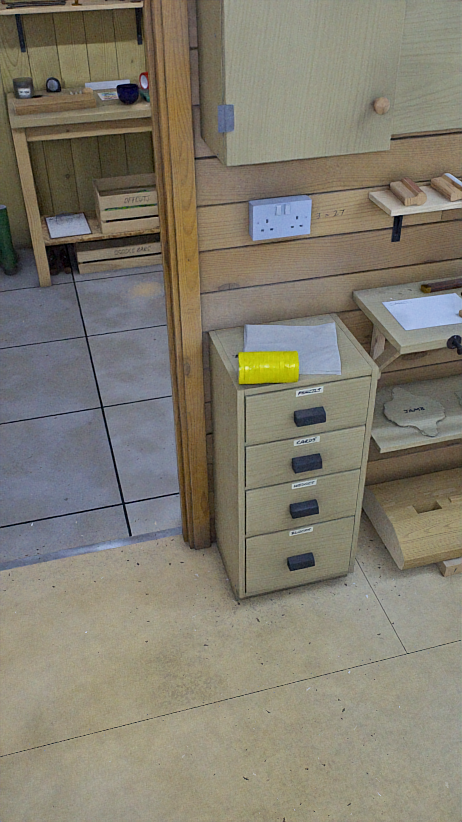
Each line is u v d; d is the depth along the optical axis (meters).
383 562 2.353
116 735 1.895
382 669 2.040
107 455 2.802
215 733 1.895
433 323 1.851
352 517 2.090
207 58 1.483
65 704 1.967
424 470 2.497
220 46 1.375
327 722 1.916
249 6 1.328
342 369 1.799
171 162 1.660
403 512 2.308
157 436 2.892
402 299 1.958
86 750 1.863
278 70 1.405
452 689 1.988
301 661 2.064
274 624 2.166
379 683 2.005
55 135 3.535
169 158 1.663
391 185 1.827
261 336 1.922
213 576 2.316
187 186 1.699
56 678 2.031
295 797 1.762
